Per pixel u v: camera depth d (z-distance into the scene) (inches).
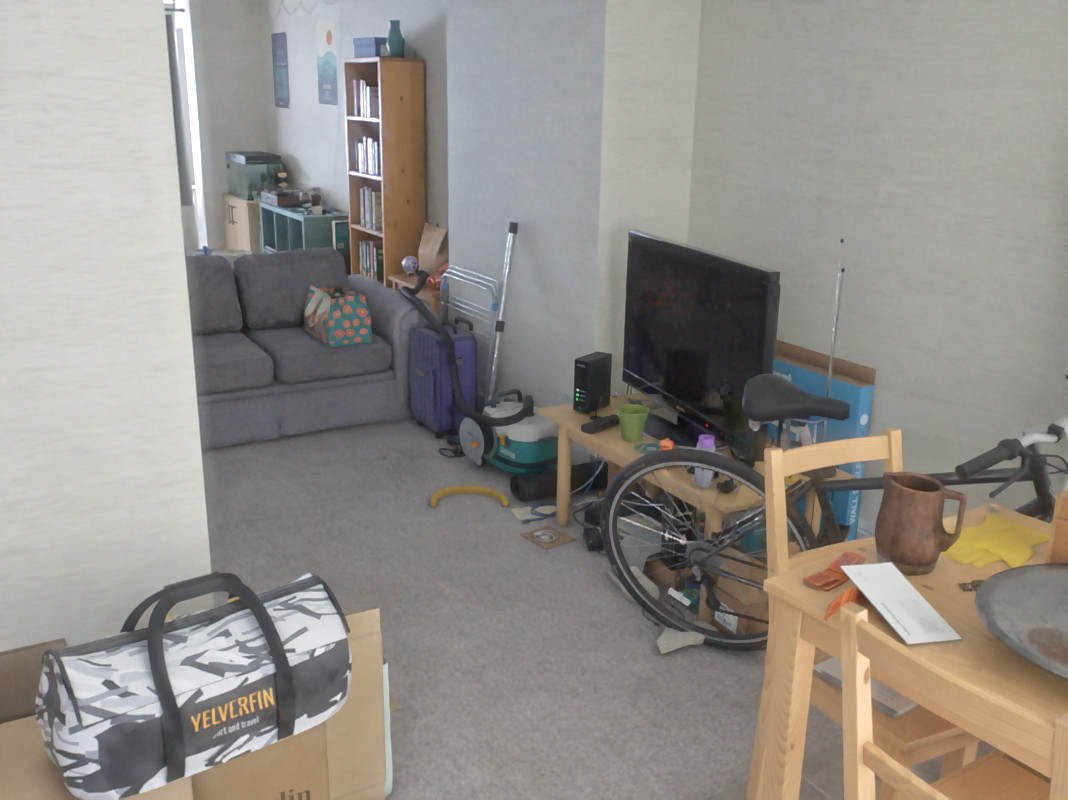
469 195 204.67
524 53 179.30
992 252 125.58
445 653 123.22
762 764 95.06
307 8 307.92
